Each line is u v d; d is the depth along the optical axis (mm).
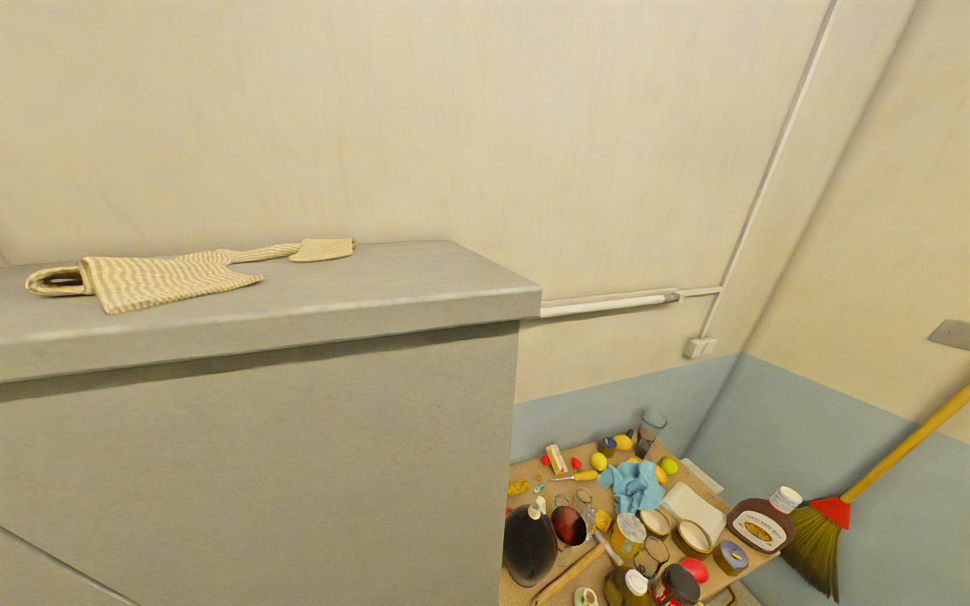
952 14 532
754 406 1031
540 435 904
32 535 142
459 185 484
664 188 607
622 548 641
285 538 203
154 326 105
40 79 292
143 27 298
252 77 345
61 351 98
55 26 278
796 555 893
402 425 182
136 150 343
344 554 235
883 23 571
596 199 572
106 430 128
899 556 694
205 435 145
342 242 324
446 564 300
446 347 164
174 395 130
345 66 368
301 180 414
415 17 364
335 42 353
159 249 399
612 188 571
